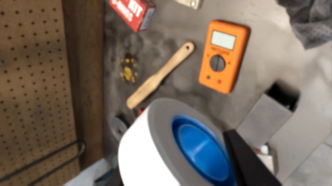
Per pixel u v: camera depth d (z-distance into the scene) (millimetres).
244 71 401
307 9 289
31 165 605
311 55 321
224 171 86
